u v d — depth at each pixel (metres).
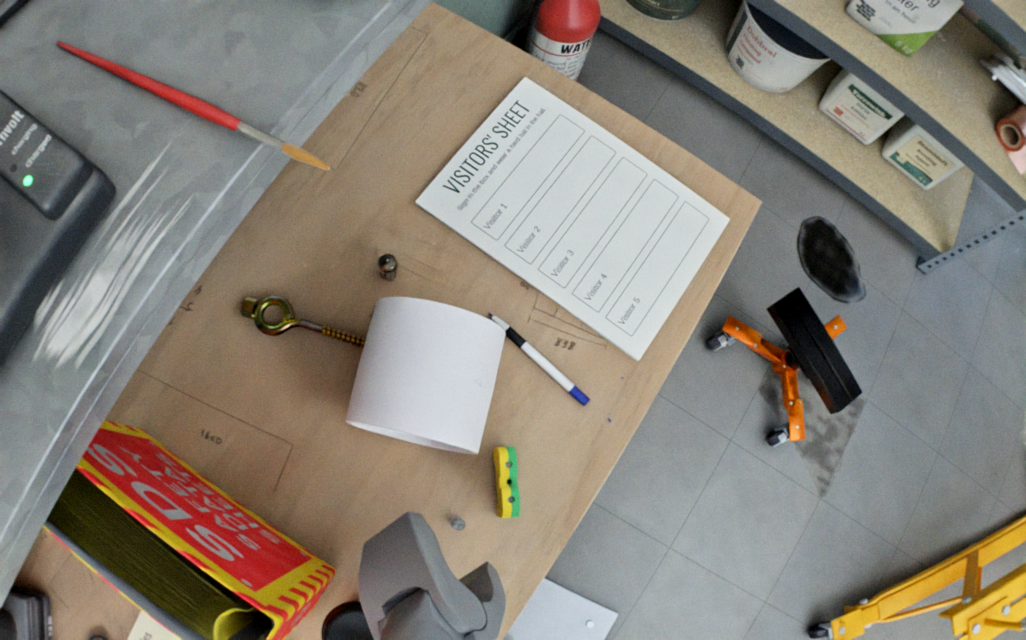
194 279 0.396
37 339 0.337
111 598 0.656
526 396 0.770
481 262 0.798
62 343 0.338
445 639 0.504
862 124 1.755
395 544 0.577
